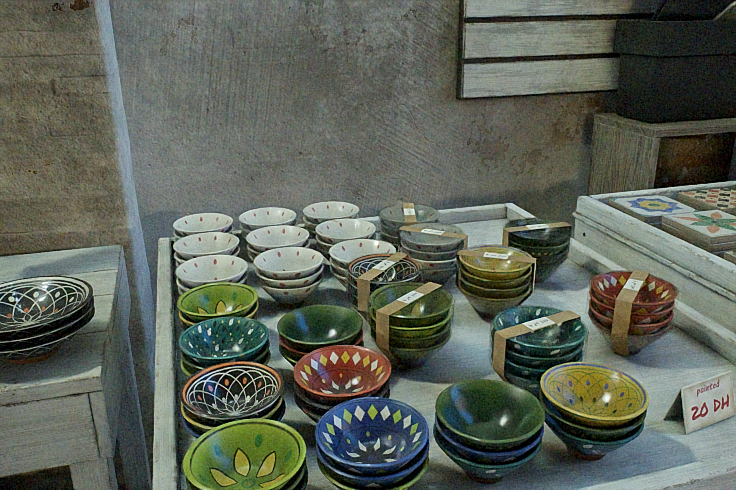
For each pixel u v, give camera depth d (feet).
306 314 2.278
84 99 4.086
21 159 4.109
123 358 3.603
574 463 1.813
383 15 4.925
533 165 5.692
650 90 4.990
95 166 4.242
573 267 3.113
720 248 2.817
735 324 2.557
